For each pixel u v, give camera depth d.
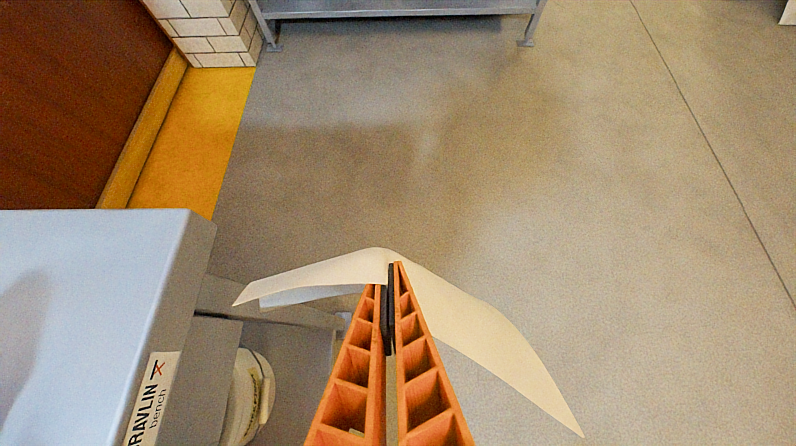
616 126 1.345
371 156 1.300
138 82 1.289
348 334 0.077
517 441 0.862
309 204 1.206
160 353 0.191
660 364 0.938
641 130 1.333
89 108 1.085
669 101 1.403
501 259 1.094
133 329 0.183
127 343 0.180
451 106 1.414
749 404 0.888
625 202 1.182
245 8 1.454
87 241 0.209
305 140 1.345
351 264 0.099
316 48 1.610
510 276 1.067
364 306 0.090
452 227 1.151
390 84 1.483
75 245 0.208
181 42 1.427
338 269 0.096
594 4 1.730
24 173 0.895
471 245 1.119
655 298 1.024
